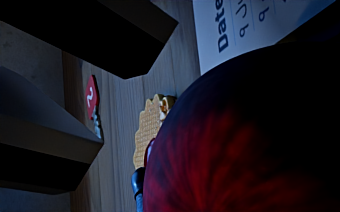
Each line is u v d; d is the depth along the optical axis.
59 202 0.527
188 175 0.129
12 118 0.065
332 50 0.136
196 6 0.265
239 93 0.130
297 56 0.134
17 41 0.559
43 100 0.084
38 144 0.071
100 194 0.440
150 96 0.347
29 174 0.073
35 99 0.081
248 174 0.121
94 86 0.450
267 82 0.129
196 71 0.290
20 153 0.069
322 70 0.129
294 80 0.128
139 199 0.290
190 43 0.296
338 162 0.118
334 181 0.117
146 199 0.144
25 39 0.562
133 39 0.072
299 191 0.118
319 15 0.188
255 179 0.120
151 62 0.077
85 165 0.080
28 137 0.069
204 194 0.127
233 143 0.124
